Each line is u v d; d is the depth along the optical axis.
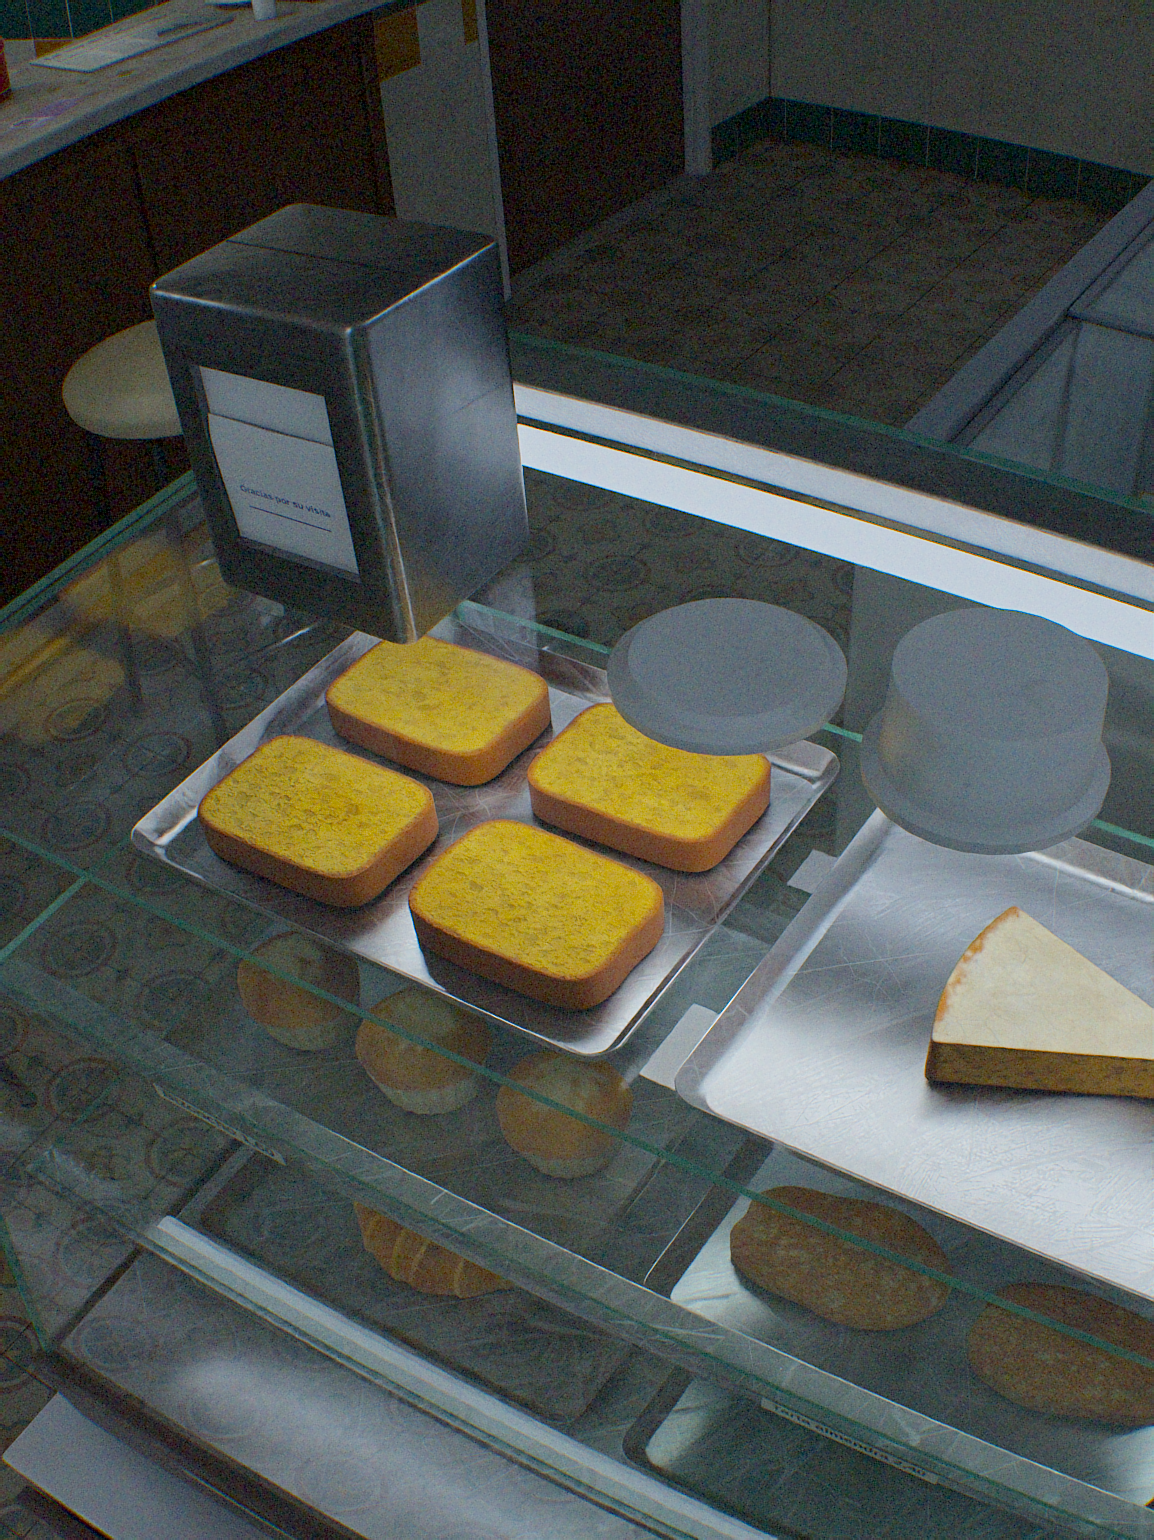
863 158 4.377
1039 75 3.915
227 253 0.547
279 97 2.614
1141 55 3.709
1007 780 0.511
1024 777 0.510
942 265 3.857
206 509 0.610
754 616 0.599
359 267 0.531
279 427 0.559
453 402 0.563
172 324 0.539
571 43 3.574
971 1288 0.422
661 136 4.114
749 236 3.989
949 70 4.042
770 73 4.331
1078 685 0.515
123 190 2.418
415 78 3.092
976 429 1.770
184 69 2.201
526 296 3.776
